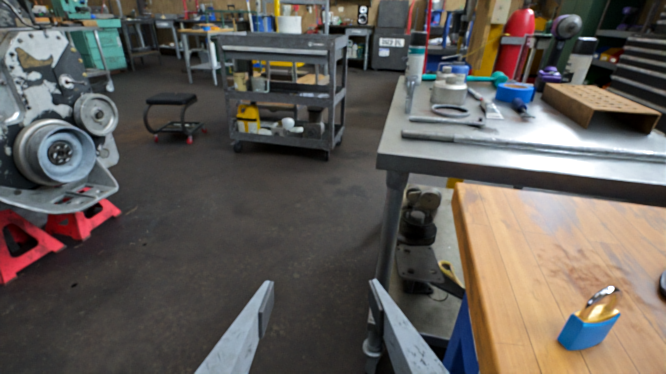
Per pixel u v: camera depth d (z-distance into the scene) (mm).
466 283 395
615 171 615
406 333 115
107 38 5766
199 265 1580
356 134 3352
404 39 6692
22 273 1505
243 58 2426
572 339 274
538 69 5864
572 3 4122
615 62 3324
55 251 1627
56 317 1297
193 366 1132
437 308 1010
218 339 1227
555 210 484
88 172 1498
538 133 808
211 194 2191
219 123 3569
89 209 1993
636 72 2768
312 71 6881
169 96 2925
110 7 8520
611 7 3623
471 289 369
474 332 336
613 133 823
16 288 1424
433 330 939
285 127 3017
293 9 7200
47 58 1377
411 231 1237
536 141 701
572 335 273
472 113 961
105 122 1626
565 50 4137
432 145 715
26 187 1365
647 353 279
